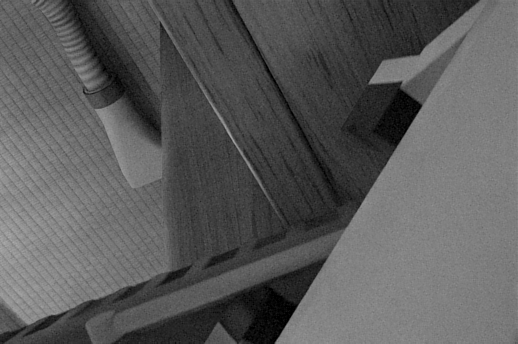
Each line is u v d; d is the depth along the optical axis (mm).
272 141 361
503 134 71
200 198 486
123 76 1190
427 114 87
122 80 1193
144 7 1134
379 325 71
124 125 1179
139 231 1352
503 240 62
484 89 79
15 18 1122
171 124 577
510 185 66
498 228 64
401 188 82
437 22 338
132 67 1183
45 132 1227
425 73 120
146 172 1259
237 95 346
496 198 67
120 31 1150
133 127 1186
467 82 83
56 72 1174
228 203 468
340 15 331
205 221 465
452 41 115
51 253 1356
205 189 491
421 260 71
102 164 1270
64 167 1265
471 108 79
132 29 1151
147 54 1175
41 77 1176
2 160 1246
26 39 1141
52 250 1353
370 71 348
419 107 126
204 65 336
